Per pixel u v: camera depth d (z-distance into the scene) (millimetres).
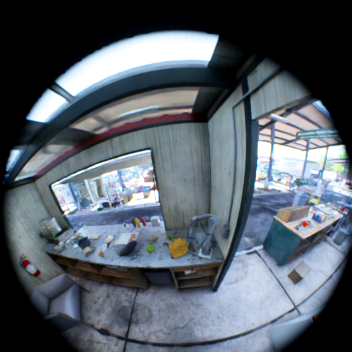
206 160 1010
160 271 1134
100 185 7399
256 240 1967
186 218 1349
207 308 993
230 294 1106
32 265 648
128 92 294
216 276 1105
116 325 757
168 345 599
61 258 1267
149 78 265
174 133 872
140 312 981
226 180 719
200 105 635
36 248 848
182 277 1105
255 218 2770
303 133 2147
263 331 515
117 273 1161
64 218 1287
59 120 279
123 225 1659
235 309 890
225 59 171
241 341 509
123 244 1201
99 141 832
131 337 650
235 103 339
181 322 860
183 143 923
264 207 3313
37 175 884
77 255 966
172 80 278
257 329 566
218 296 1123
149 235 1352
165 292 1285
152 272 1155
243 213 540
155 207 4530
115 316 872
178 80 278
